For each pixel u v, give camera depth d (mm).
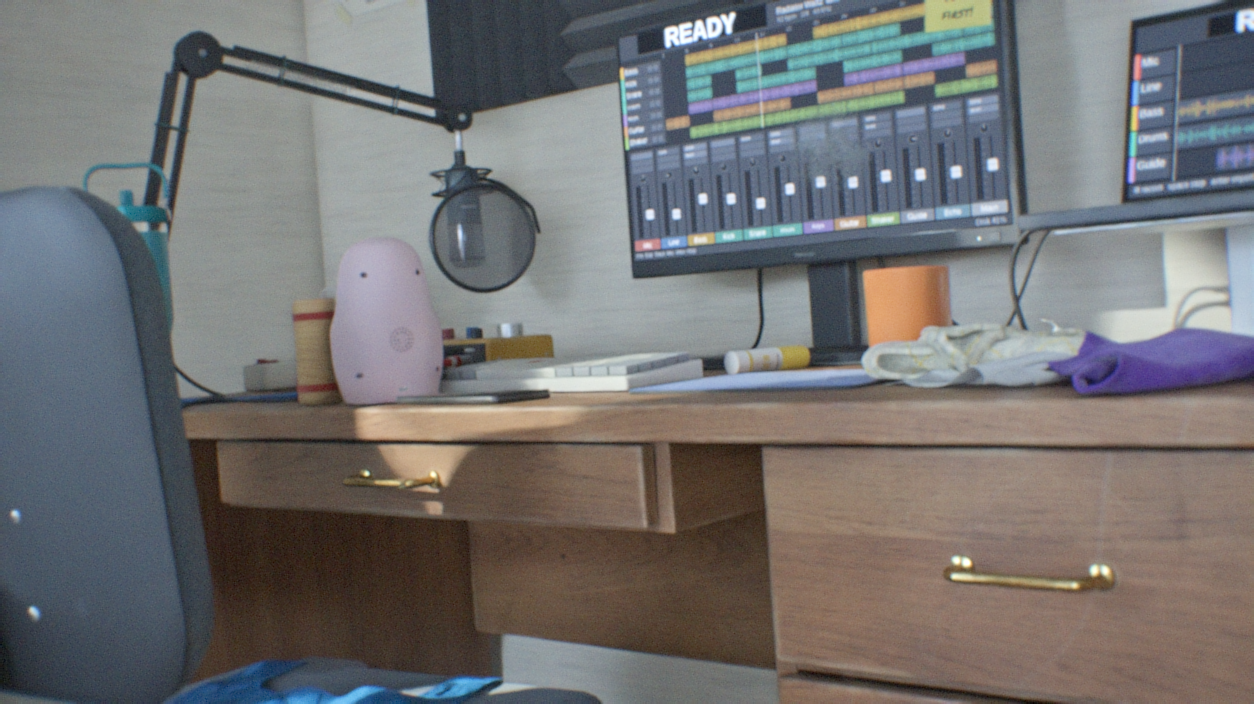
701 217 1735
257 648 1881
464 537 2182
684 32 1732
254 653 1877
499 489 1223
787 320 1851
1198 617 843
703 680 1984
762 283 1872
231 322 2317
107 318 879
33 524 945
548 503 1186
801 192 1639
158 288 909
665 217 1772
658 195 1776
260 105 2376
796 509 1025
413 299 1364
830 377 1211
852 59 1583
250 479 1461
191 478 926
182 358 2243
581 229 2073
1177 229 1352
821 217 1624
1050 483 898
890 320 1304
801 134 1634
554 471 1179
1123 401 848
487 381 1408
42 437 924
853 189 1594
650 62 1770
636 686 2066
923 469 955
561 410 1147
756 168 1677
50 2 2090
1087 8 1565
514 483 1211
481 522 2169
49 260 893
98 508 909
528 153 2132
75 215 885
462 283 1948
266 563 1896
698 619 1906
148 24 2216
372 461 1332
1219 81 1391
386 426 1290
